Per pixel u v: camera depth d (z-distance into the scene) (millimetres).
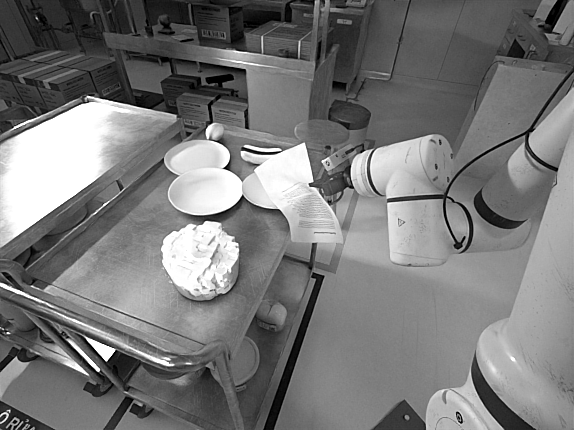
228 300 659
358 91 3574
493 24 3359
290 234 801
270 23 2324
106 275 696
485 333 338
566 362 248
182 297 661
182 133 1266
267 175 927
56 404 1262
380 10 3619
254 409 1089
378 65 3994
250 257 746
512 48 3044
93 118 1241
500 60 2079
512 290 1734
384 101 3597
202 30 2307
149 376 1158
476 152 2398
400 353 1456
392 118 3278
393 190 570
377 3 3586
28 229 769
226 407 1091
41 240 1635
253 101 2161
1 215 825
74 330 462
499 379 287
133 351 437
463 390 348
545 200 463
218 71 4162
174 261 615
